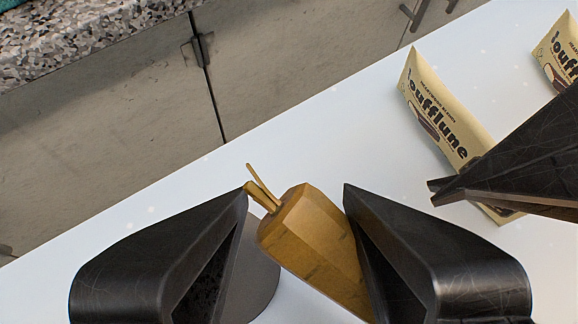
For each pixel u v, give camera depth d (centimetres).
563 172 8.9
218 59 42.8
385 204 11.3
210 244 9.9
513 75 36.5
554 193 9.0
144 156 49.8
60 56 26.7
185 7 29.7
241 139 32.5
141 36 33.9
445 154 31.3
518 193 9.6
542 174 9.3
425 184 31.3
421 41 37.8
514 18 39.7
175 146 52.3
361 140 32.8
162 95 42.1
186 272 8.2
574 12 40.5
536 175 9.4
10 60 24.7
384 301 10.6
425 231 9.0
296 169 31.5
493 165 10.2
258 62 47.8
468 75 36.3
